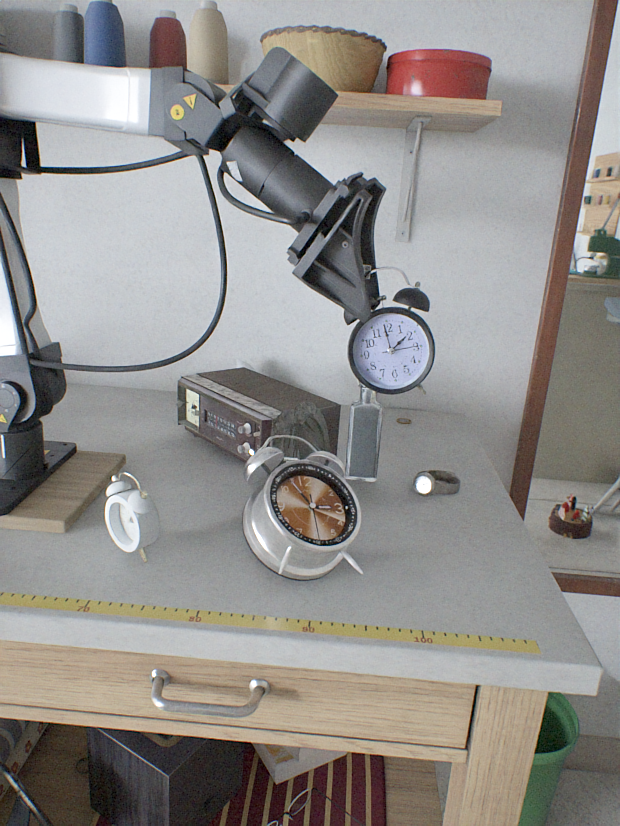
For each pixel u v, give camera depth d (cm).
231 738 63.2
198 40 90.8
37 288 118.7
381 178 109.3
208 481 84.7
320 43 86.9
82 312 119.5
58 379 76.0
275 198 61.4
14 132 70.1
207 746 87.7
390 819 95.2
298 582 63.4
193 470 87.7
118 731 87.6
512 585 65.3
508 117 105.2
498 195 108.9
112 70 60.8
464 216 110.3
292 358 119.7
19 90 62.7
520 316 114.8
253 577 63.8
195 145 63.4
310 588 62.6
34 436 75.9
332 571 65.7
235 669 60.7
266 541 62.0
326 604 60.2
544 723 129.0
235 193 111.5
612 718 139.3
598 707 138.7
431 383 119.5
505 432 121.4
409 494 84.6
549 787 117.2
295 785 99.6
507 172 107.7
